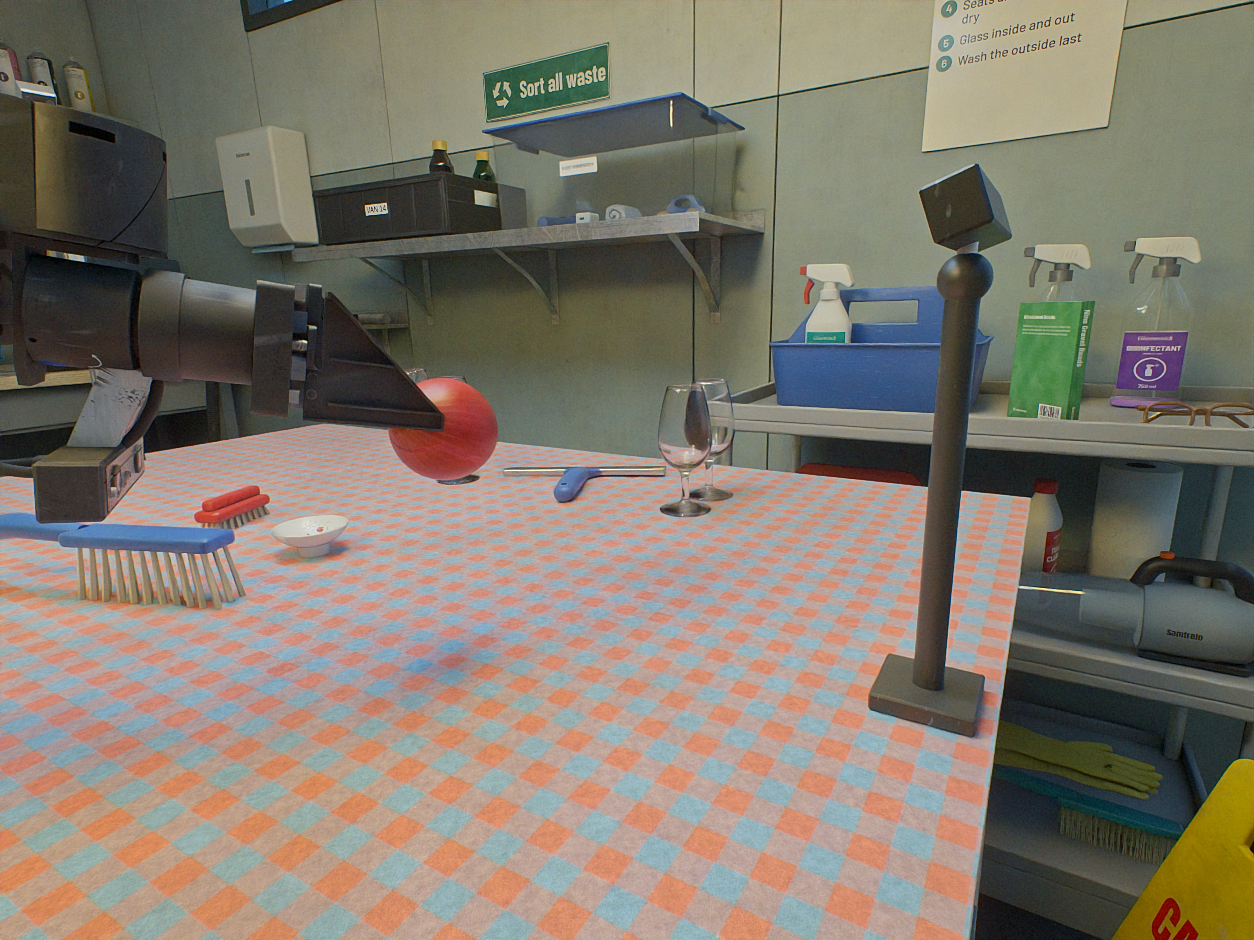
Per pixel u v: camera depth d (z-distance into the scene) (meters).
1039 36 1.251
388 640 0.539
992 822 1.181
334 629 0.560
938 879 0.308
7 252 0.380
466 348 2.101
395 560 0.711
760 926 0.286
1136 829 1.118
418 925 0.290
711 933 0.283
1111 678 0.964
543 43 1.748
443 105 1.945
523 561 0.699
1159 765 1.319
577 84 1.720
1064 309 0.948
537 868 0.317
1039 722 1.452
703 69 1.562
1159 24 1.175
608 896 0.302
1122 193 1.243
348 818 0.352
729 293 1.644
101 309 0.357
